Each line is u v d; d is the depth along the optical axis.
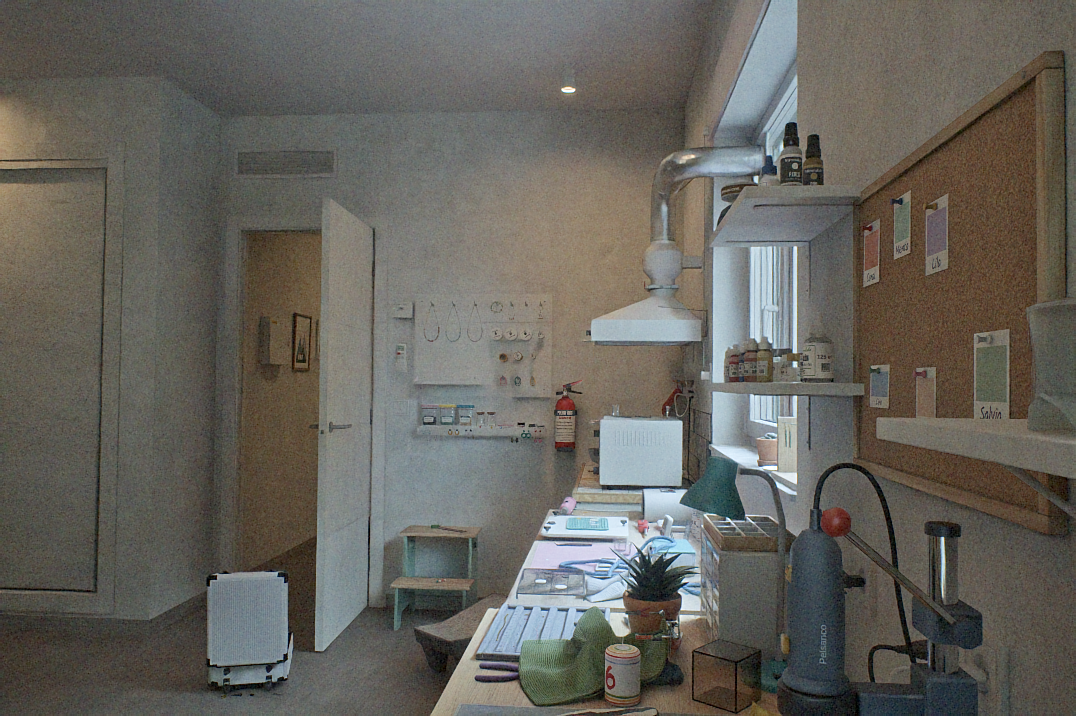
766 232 1.521
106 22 3.429
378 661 3.611
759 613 1.408
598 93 4.210
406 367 4.488
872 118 1.228
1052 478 0.697
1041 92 0.711
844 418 1.363
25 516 4.048
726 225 1.458
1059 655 0.709
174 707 3.082
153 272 4.001
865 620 1.243
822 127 1.520
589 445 4.407
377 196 4.549
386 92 4.226
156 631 3.997
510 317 4.439
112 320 4.000
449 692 1.271
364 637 3.947
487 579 4.436
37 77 4.065
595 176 4.444
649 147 4.423
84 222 4.063
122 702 3.125
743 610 1.410
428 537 4.471
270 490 5.311
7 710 3.039
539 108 4.449
